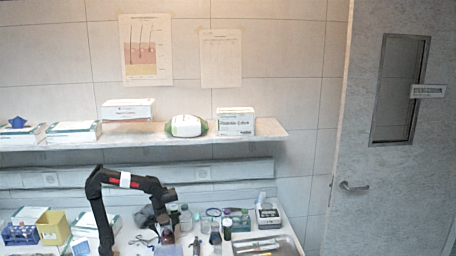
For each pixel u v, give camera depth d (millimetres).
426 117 1619
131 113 1293
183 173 1657
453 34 1476
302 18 1522
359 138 1604
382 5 1382
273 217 1516
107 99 1514
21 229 1339
